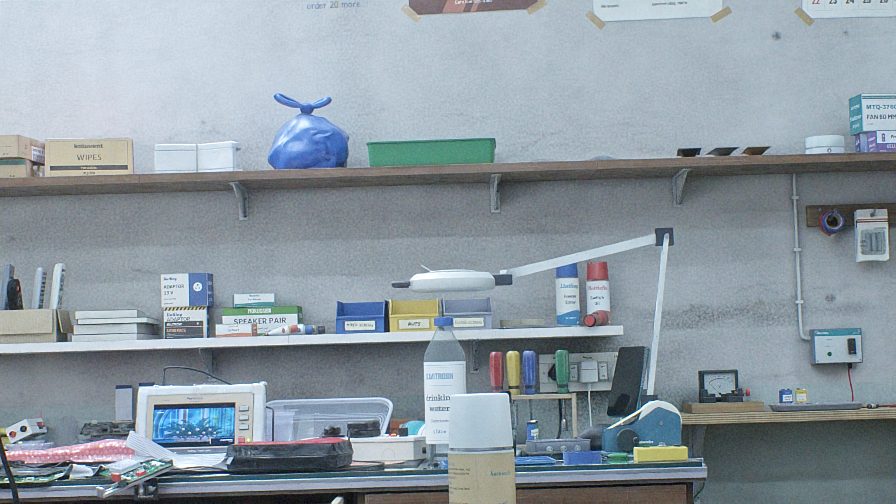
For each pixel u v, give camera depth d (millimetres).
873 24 4059
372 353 4009
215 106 4048
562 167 3814
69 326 3893
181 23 4061
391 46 4056
